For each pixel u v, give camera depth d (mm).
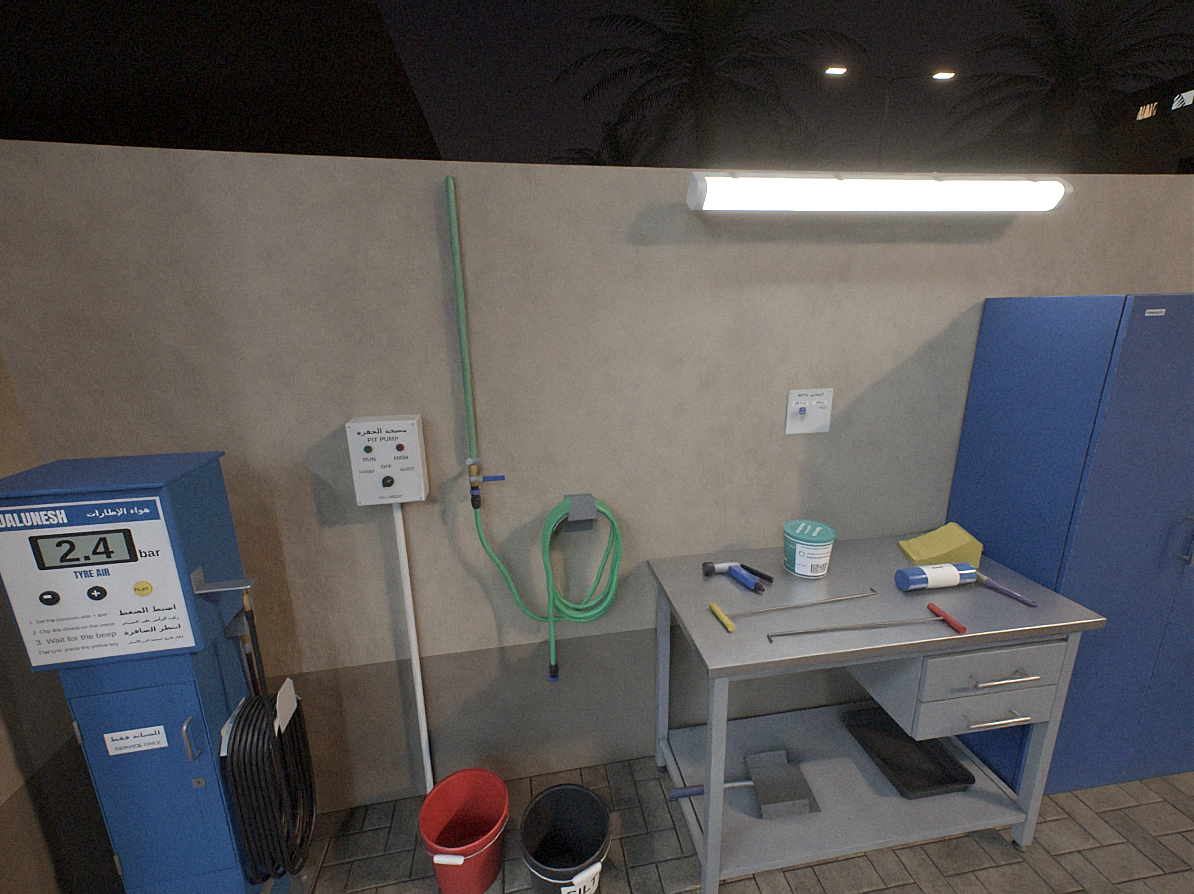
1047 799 1962
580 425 1736
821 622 1510
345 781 1922
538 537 1812
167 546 1157
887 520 2054
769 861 1592
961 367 1935
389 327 1555
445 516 1734
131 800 1313
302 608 1728
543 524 1803
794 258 1719
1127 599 1731
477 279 1564
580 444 1753
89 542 1127
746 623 1509
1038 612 1552
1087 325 1552
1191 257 1984
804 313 1774
